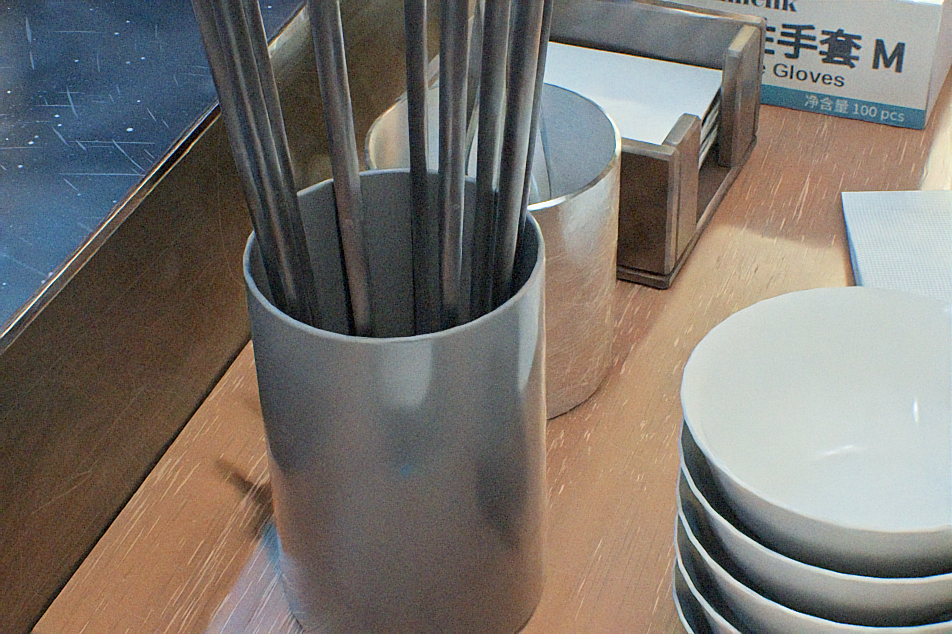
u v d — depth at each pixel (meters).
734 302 0.827
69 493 0.690
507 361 0.590
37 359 0.649
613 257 0.750
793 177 0.906
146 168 0.706
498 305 0.592
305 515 0.627
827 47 0.928
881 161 0.915
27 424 0.651
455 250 0.554
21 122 0.735
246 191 0.580
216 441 0.761
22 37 0.790
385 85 0.916
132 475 0.735
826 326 0.605
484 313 0.650
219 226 0.767
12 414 0.641
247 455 0.754
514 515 0.633
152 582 0.698
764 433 0.601
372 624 0.643
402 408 0.581
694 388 0.570
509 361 0.591
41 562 0.680
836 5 0.913
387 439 0.589
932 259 0.832
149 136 0.724
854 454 0.607
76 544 0.703
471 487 0.610
